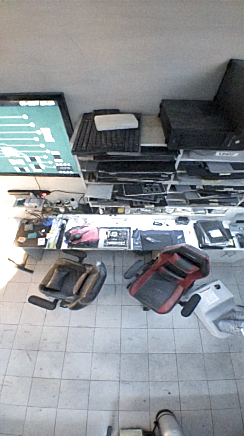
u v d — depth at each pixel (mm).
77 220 2037
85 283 1816
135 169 887
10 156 1191
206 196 1102
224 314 2074
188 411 1625
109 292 2339
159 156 838
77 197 1748
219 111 809
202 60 735
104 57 735
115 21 621
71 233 2010
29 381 1772
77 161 914
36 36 661
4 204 1882
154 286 1999
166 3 567
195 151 899
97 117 815
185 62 745
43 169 1299
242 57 715
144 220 2149
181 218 2035
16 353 1924
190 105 845
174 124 727
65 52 716
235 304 2065
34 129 994
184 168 912
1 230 1936
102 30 647
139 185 1097
